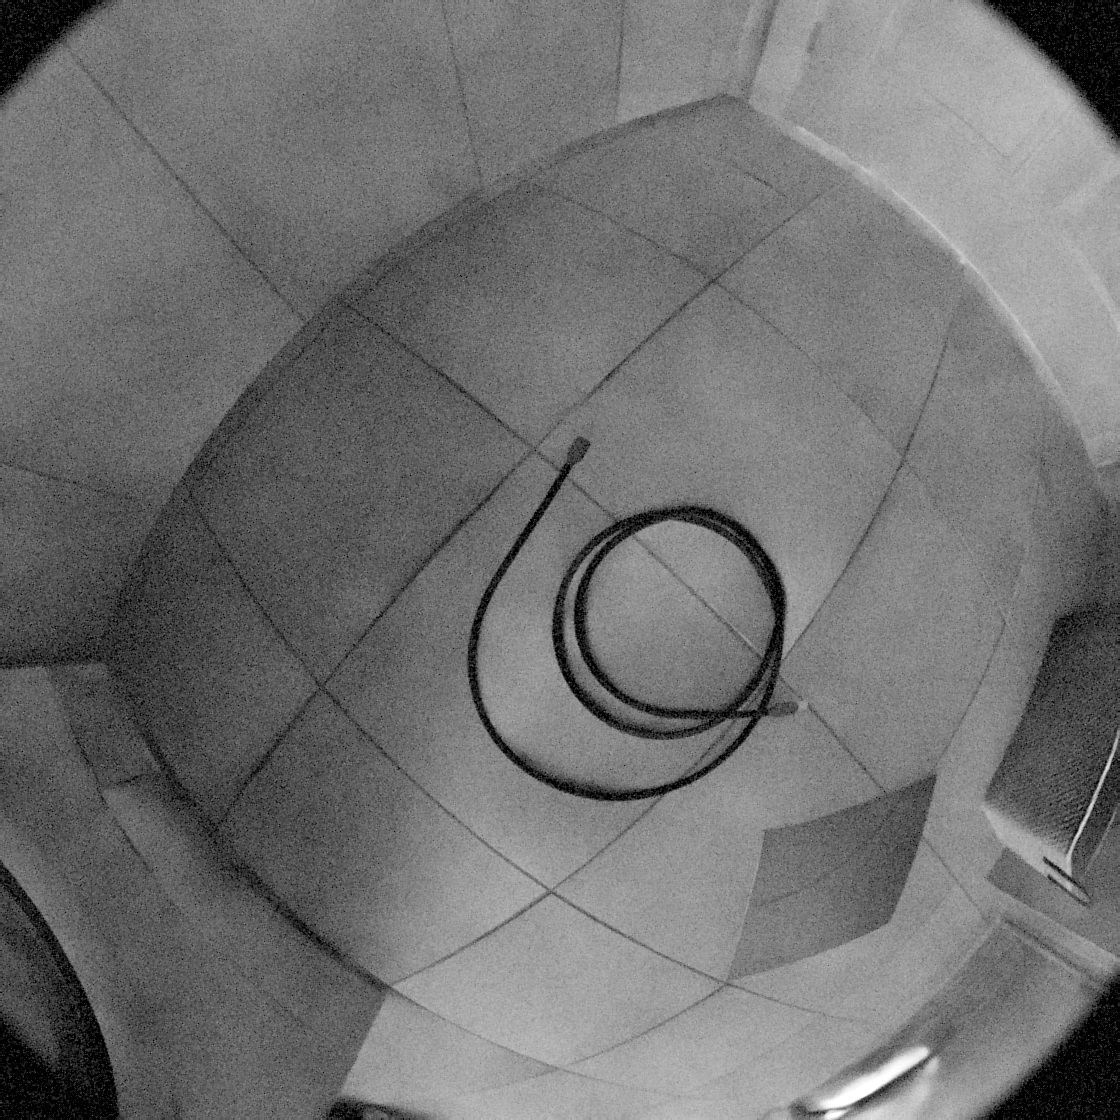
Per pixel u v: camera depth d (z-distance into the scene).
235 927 0.239
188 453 0.368
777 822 0.311
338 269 0.365
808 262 0.374
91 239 0.110
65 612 0.283
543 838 0.324
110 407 0.234
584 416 0.362
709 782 0.321
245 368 0.364
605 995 0.293
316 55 0.119
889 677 0.320
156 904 0.181
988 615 0.315
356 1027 0.216
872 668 0.322
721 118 0.422
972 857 0.269
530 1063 0.275
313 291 0.363
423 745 0.338
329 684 0.347
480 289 0.384
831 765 0.314
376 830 0.330
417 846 0.327
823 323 0.364
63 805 0.162
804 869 0.298
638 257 0.381
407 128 0.257
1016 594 0.313
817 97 0.313
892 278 0.370
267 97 0.131
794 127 0.421
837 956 0.274
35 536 0.205
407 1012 0.295
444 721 0.339
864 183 0.397
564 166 0.407
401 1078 0.268
